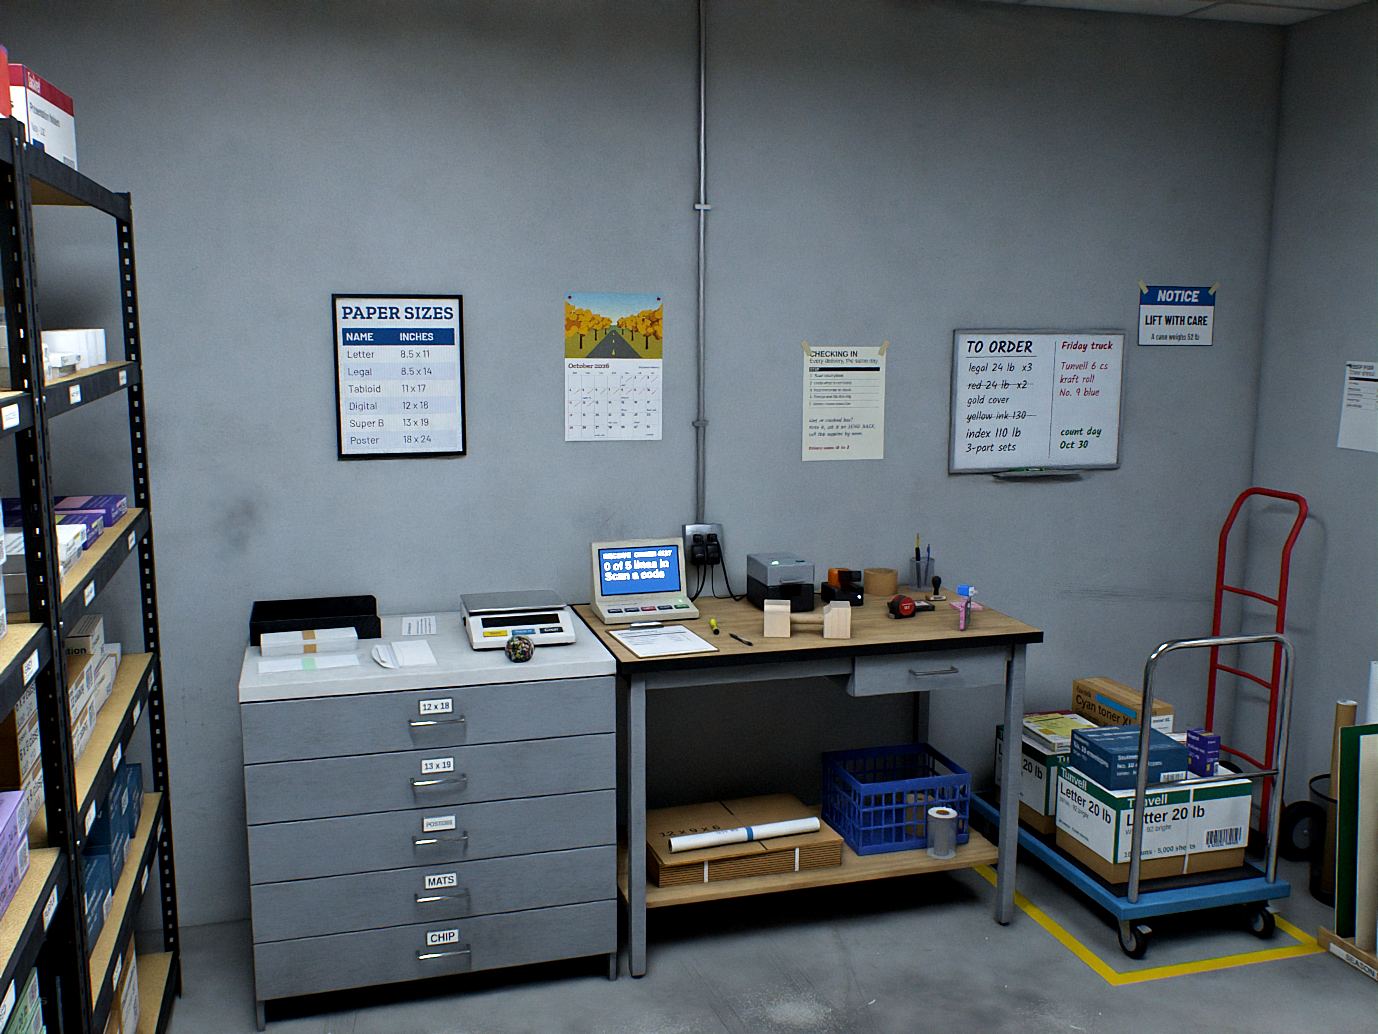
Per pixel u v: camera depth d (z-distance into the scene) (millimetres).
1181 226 4323
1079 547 4408
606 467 3894
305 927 3173
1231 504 4557
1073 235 4215
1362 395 4066
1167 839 3687
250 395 3575
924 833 3833
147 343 3480
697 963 3551
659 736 4081
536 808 3294
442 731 3193
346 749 3132
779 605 3530
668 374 3903
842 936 3709
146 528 3112
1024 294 4198
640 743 3358
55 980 2157
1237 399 4495
